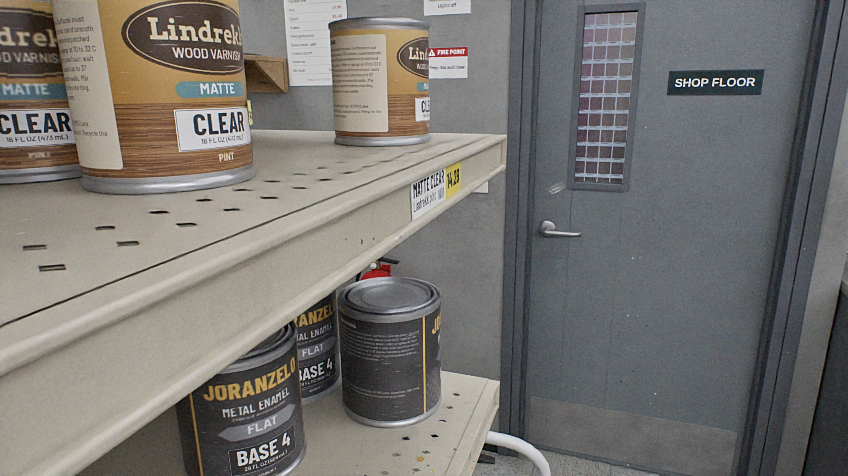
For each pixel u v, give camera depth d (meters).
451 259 2.179
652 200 1.936
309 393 0.576
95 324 0.121
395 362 0.517
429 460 0.489
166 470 0.480
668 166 1.890
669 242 1.953
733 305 1.934
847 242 1.702
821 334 1.793
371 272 2.186
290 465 0.473
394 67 0.432
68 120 0.294
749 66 1.736
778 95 1.729
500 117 1.969
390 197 0.288
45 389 0.116
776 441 1.917
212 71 0.258
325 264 0.227
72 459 0.119
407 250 2.236
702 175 1.861
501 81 1.936
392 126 0.443
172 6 0.240
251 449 0.441
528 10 1.840
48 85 0.284
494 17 1.889
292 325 0.488
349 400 0.550
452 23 1.942
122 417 0.132
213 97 0.261
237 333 0.176
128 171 0.251
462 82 1.984
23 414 0.112
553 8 1.887
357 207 0.241
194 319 0.157
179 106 0.250
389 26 0.423
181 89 0.249
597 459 2.268
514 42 1.876
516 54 1.884
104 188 0.254
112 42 0.236
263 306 0.188
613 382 2.158
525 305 2.165
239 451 0.437
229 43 0.267
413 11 1.979
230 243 0.173
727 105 1.784
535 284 2.165
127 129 0.246
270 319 0.188
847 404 1.638
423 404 0.543
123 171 0.251
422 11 1.968
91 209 0.223
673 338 2.035
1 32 0.269
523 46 1.878
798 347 1.827
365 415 0.538
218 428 0.430
